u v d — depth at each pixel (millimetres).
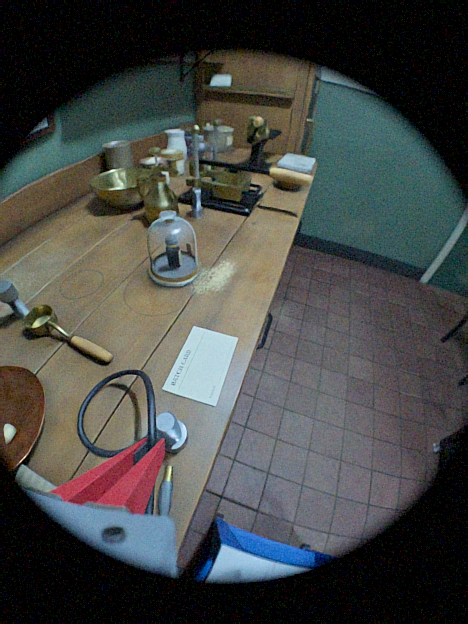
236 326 358
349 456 1003
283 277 1823
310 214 1891
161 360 313
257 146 798
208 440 251
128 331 342
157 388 287
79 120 563
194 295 398
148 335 339
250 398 1177
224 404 278
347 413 1140
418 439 1045
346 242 1941
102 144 677
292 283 1781
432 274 1819
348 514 843
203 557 607
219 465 970
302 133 995
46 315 349
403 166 1389
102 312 363
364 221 1763
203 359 314
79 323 346
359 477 942
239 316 371
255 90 906
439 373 1305
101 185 603
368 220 1745
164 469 229
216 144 609
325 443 1042
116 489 89
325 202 1779
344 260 2028
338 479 941
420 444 1027
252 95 948
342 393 1212
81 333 335
